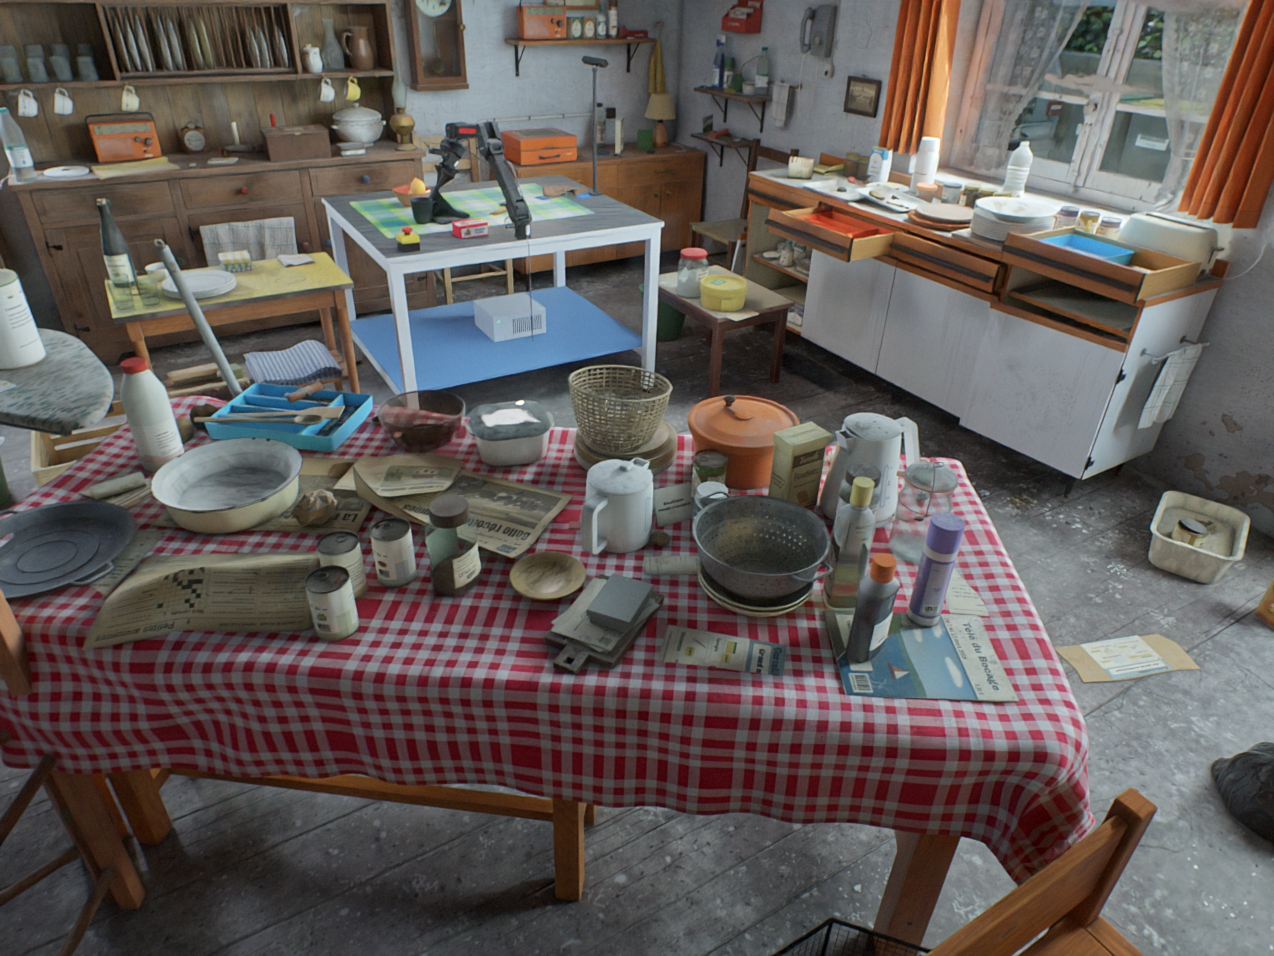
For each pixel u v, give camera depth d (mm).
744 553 1604
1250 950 1791
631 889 1871
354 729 1420
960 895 1879
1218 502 3250
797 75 4562
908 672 1398
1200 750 2249
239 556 1619
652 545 1691
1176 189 3311
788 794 1362
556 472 1920
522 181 4167
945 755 1268
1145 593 2816
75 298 3899
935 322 3534
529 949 1752
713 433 1835
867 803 1357
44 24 3721
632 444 1891
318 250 4367
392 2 4407
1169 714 2356
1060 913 1300
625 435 1800
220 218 4059
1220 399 3148
